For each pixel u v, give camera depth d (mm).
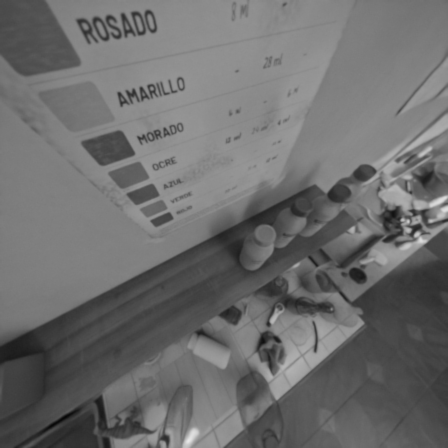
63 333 312
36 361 280
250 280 357
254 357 635
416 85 323
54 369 286
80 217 174
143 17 91
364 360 1307
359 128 346
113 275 310
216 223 360
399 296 1530
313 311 533
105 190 162
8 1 70
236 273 364
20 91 90
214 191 257
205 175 218
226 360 573
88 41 88
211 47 116
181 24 100
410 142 690
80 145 123
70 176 137
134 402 576
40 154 116
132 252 280
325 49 162
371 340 1369
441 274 1625
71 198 152
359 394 1213
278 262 376
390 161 775
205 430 544
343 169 526
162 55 107
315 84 190
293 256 382
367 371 1274
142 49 100
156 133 143
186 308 331
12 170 115
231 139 191
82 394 271
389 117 381
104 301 338
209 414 560
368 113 314
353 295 730
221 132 177
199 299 339
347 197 274
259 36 125
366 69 216
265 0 111
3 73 83
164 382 600
